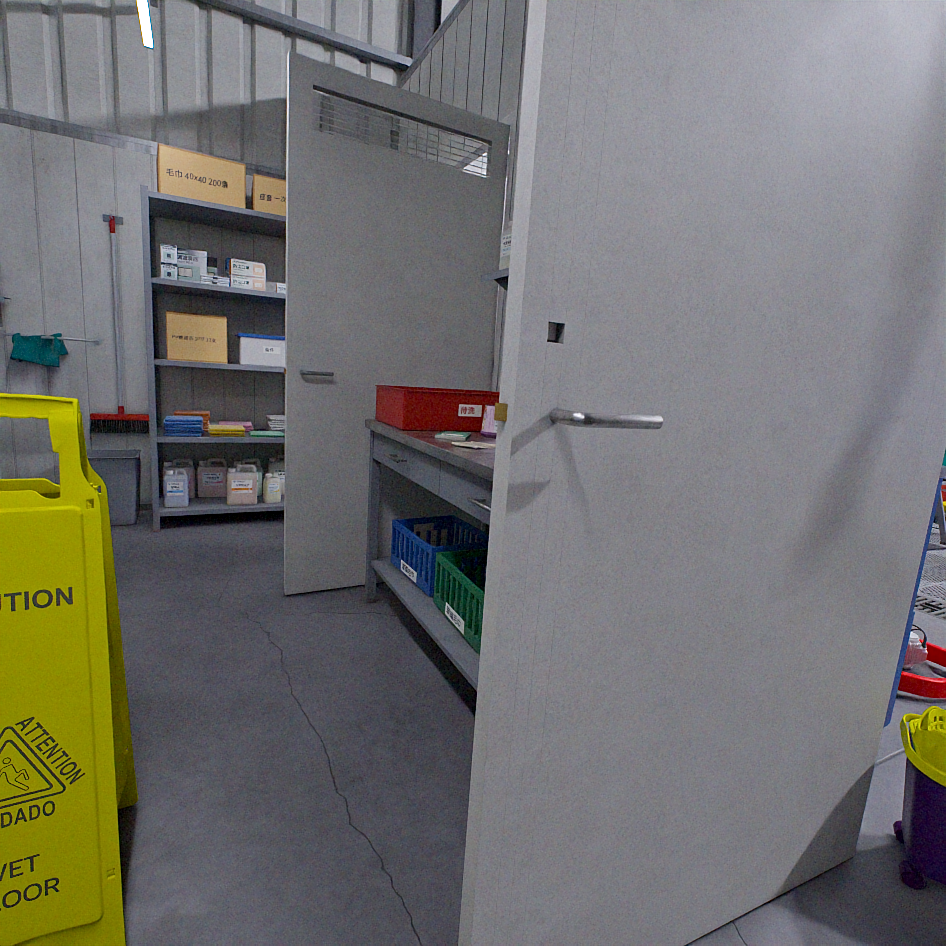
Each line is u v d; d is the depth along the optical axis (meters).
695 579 0.846
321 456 2.399
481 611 1.624
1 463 3.214
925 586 3.178
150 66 3.252
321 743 1.514
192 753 1.442
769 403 0.842
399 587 2.126
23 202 3.042
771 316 0.808
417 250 2.434
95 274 3.248
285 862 1.148
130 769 1.226
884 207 0.869
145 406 3.492
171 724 1.549
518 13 2.453
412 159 2.348
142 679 1.751
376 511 2.370
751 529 0.880
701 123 0.689
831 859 1.210
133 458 3.211
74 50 3.078
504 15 2.562
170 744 1.470
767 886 1.115
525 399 0.657
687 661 0.875
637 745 0.862
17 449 3.236
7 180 2.995
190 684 1.742
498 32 2.614
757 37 0.701
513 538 0.687
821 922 1.099
